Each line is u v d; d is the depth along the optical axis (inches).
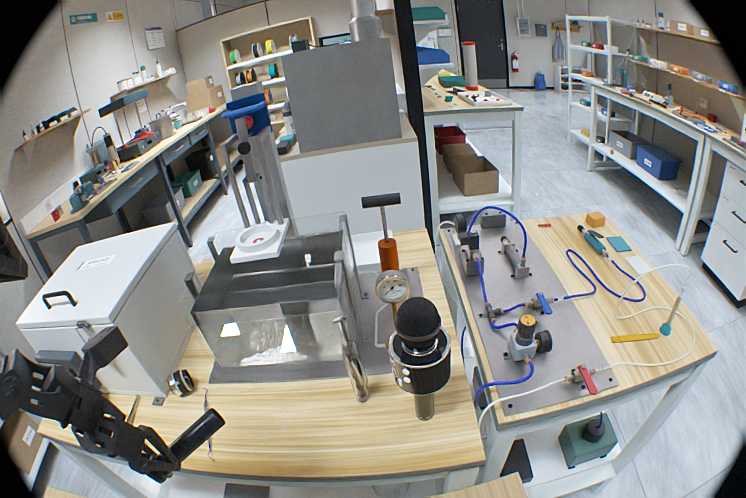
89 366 11.23
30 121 55.09
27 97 55.61
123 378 24.28
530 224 37.98
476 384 44.57
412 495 37.31
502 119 74.96
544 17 239.52
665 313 23.92
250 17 137.93
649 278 27.74
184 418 23.80
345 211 62.81
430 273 34.71
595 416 35.44
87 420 10.06
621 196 104.20
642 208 96.41
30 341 22.34
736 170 48.55
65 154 76.07
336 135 55.40
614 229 35.03
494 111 73.46
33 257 63.69
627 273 28.17
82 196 61.04
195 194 131.14
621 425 44.79
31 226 61.94
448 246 36.57
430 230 87.55
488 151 147.83
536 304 26.85
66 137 75.64
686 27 59.15
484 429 31.30
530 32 248.03
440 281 33.54
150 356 24.56
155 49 121.25
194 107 145.32
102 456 22.54
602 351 22.77
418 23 63.25
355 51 47.68
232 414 24.03
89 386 10.65
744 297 52.23
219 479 22.02
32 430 42.92
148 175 88.71
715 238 60.38
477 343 25.87
